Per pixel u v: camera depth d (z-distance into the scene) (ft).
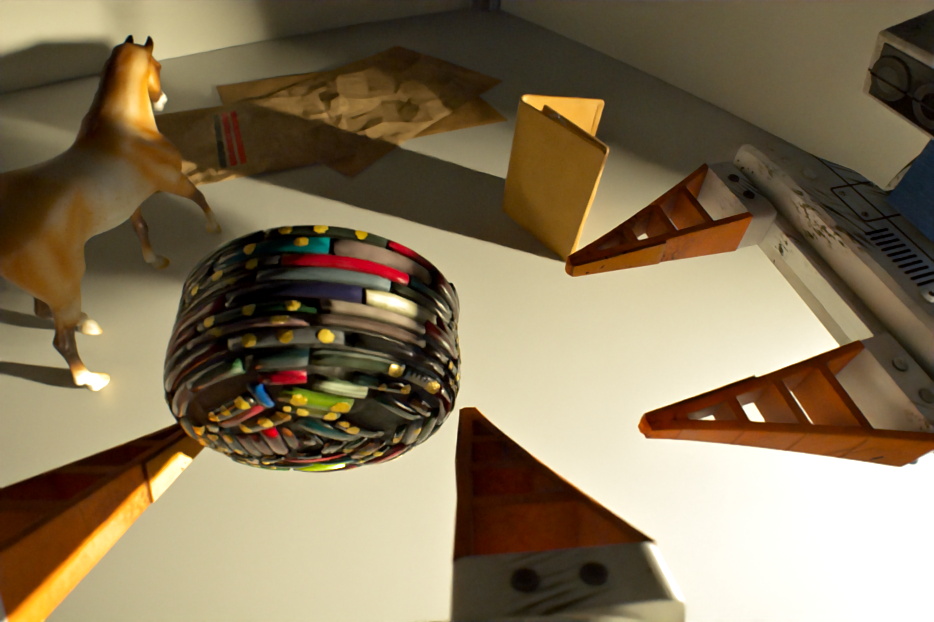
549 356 1.106
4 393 0.818
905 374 0.396
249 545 0.724
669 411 0.393
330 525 0.769
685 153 1.971
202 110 1.650
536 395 1.025
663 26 2.442
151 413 0.849
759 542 0.850
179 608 0.644
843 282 0.490
